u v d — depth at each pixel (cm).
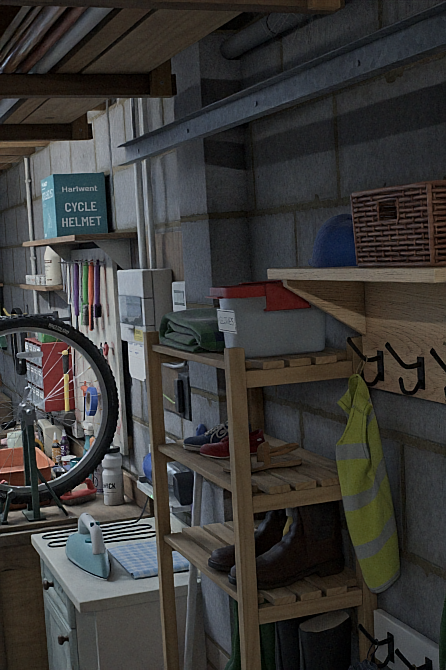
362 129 196.5
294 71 169.3
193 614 266.8
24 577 348.2
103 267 382.7
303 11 149.6
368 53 148.5
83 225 377.0
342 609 221.9
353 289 196.3
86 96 218.5
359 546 191.0
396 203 166.3
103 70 213.8
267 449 211.4
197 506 265.3
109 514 359.3
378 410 199.6
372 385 192.8
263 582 203.0
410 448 189.2
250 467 194.6
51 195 378.7
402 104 182.0
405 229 148.4
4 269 643.6
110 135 373.7
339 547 211.6
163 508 247.5
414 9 175.6
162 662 278.8
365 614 205.2
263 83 180.1
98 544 289.9
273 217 240.1
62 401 454.2
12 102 249.5
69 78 215.1
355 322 196.8
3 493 349.0
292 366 196.4
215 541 239.3
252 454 227.9
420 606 190.2
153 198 329.3
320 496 200.4
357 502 190.2
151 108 323.7
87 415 402.7
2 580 345.7
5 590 346.2
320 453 226.2
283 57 227.6
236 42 238.7
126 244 359.4
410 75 178.7
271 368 194.8
